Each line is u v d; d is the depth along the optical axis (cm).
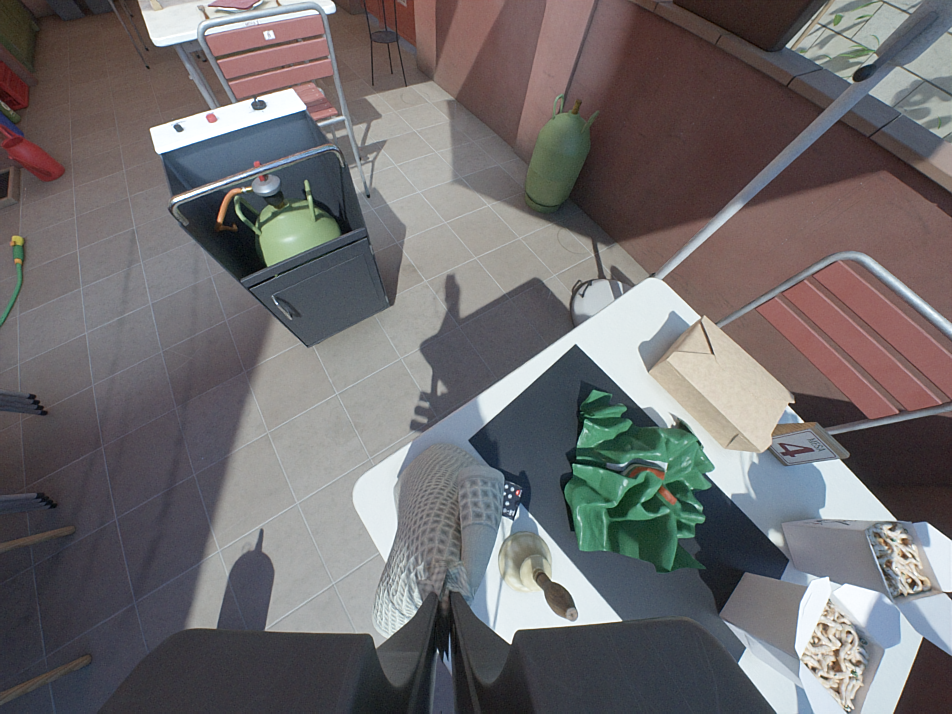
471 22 167.8
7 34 192.8
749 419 42.0
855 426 68.2
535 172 151.7
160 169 168.0
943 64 145.7
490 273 151.0
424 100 216.4
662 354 53.6
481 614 36.1
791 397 44.3
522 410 47.3
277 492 104.2
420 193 171.7
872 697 34.0
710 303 138.0
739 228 112.2
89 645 80.8
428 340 133.3
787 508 43.8
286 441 111.5
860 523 34.5
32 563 87.5
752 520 42.8
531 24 138.7
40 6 251.4
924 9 38.3
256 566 94.3
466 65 191.0
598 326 54.9
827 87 77.1
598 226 172.2
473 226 163.6
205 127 67.8
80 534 92.4
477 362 130.8
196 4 106.9
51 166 155.9
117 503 97.5
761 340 125.3
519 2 137.2
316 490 105.6
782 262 105.2
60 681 76.5
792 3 73.4
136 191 159.3
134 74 213.5
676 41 97.6
